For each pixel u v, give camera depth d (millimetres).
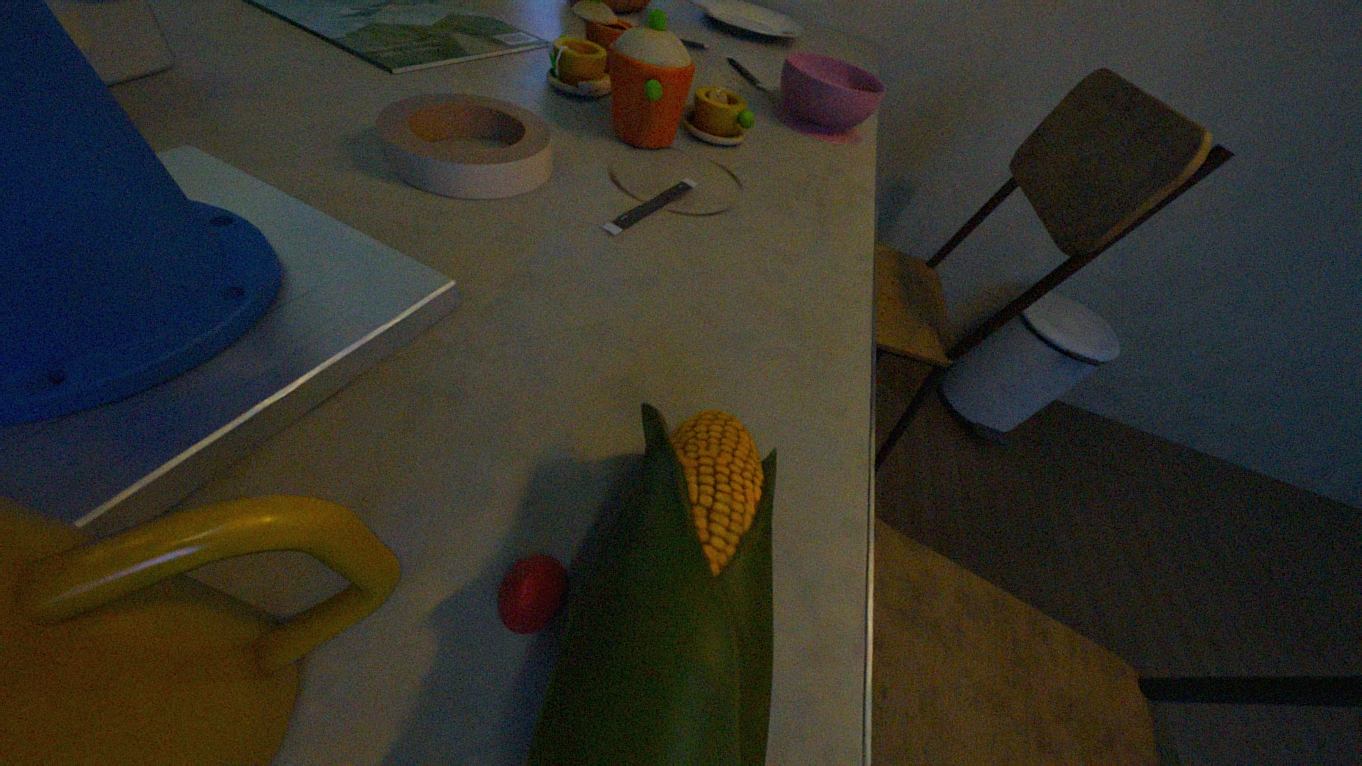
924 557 512
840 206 403
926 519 1073
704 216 343
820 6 958
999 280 1257
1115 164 574
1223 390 1287
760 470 152
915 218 1207
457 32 480
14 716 60
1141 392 1368
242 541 74
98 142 134
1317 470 1375
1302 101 846
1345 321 1076
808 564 181
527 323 235
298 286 198
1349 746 922
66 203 129
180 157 238
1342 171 896
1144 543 1159
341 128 321
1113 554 1117
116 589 67
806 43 823
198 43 360
